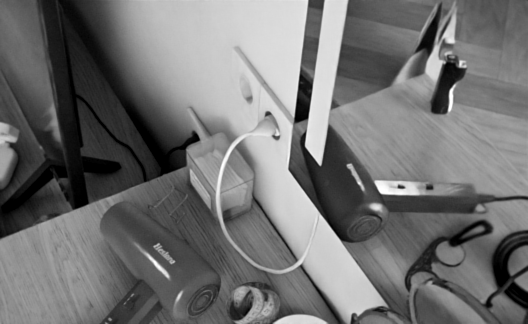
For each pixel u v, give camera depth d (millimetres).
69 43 1852
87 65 1813
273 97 1111
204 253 1247
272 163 1208
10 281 1204
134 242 1170
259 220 1288
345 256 1101
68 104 1292
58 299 1190
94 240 1253
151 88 1606
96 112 1732
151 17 1456
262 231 1276
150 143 1752
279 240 1267
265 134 1124
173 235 1180
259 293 1161
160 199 1304
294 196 1180
